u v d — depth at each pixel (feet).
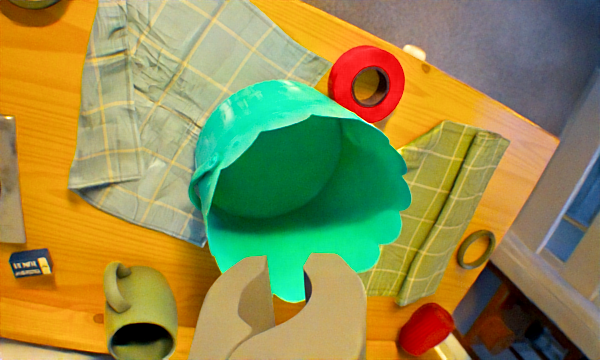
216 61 1.298
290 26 1.328
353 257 1.416
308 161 1.558
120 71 1.200
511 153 1.927
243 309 0.623
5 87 1.110
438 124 1.674
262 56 1.341
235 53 1.309
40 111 1.182
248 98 1.238
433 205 1.899
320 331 0.527
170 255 1.576
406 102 1.602
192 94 1.324
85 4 1.093
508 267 5.513
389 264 1.984
